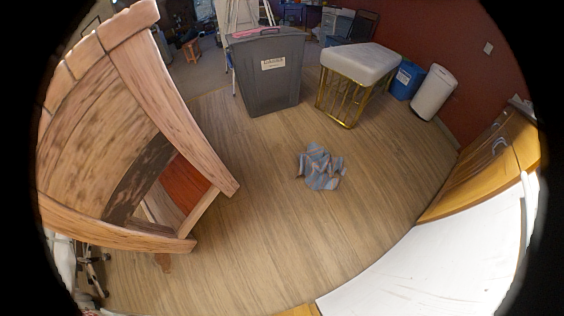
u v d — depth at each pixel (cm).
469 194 29.0
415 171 82.3
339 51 64.0
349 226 67.2
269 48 60.9
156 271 49.1
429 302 11.4
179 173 63.6
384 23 104.2
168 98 23.7
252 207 72.0
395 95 124.2
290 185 77.9
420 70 100.4
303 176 80.5
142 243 28.8
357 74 61.9
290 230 66.8
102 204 15.0
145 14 7.2
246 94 81.8
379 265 43.2
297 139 92.5
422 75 92.5
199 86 130.6
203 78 140.0
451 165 85.5
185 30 390.8
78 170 8.2
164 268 51.2
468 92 58.3
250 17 96.4
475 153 46.3
